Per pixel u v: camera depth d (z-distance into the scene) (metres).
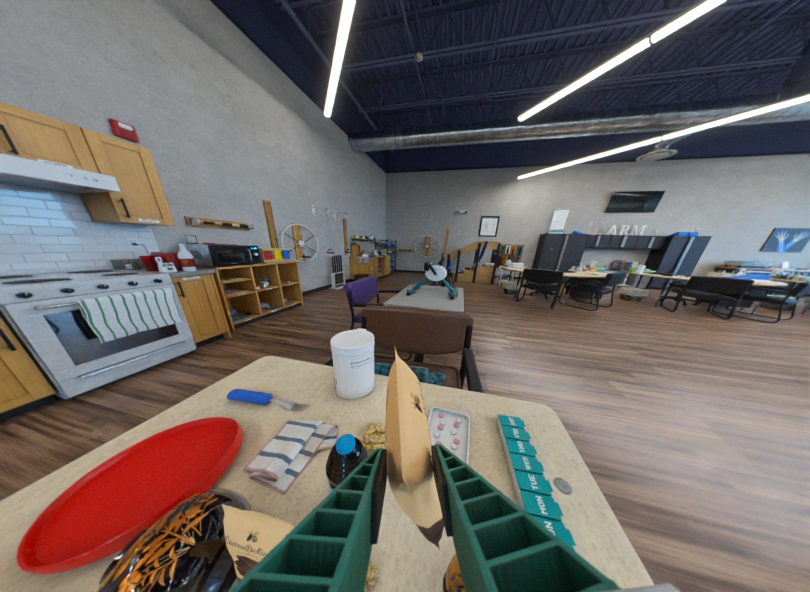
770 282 3.144
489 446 0.402
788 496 0.822
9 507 0.290
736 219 5.018
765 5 2.677
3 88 1.160
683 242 5.033
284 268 2.946
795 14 2.762
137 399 1.204
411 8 2.855
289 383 0.562
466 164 5.912
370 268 4.995
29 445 0.923
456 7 2.791
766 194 4.766
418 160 6.156
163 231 1.852
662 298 4.100
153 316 1.378
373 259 5.100
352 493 0.061
